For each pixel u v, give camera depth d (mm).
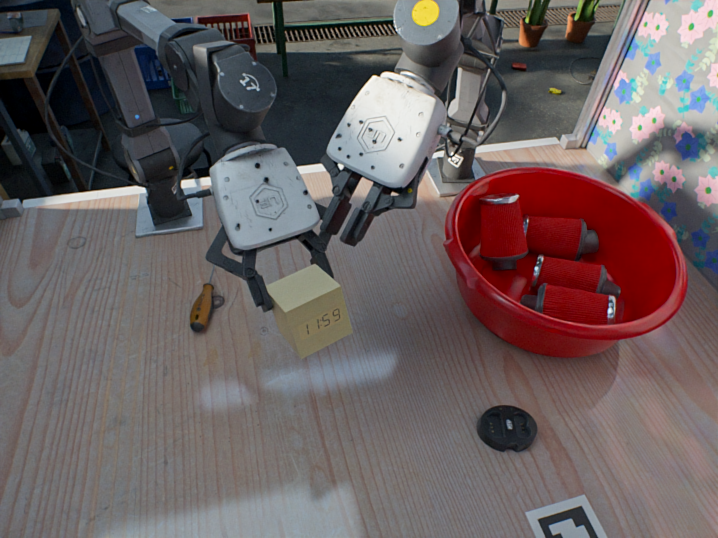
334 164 539
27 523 621
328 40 3239
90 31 683
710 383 790
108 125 2491
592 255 966
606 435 726
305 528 629
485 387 774
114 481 660
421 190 1098
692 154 931
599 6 3836
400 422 731
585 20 3262
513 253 875
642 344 838
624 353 824
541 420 739
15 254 930
